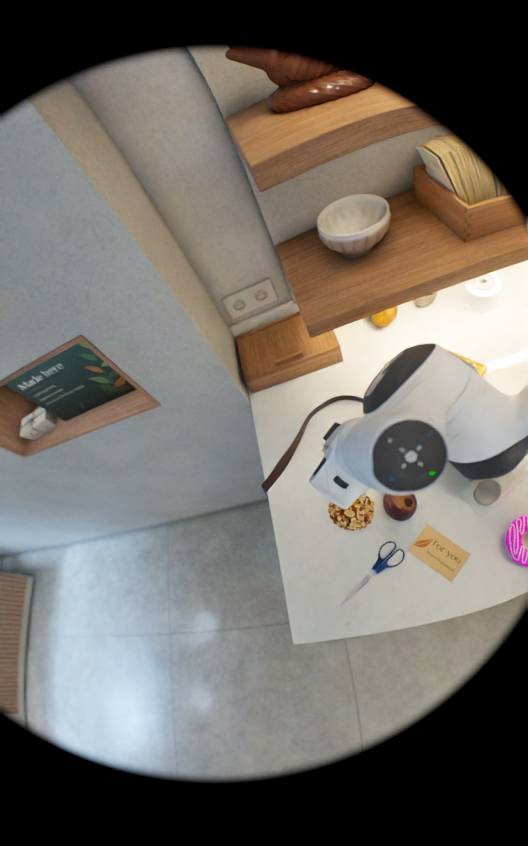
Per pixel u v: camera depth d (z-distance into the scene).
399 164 0.645
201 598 1.651
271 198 0.707
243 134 0.464
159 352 0.761
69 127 0.427
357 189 0.695
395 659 1.165
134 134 0.588
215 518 1.839
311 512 0.744
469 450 0.312
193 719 1.363
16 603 2.034
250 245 0.823
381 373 0.373
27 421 1.102
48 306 0.623
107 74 0.481
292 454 0.831
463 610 0.522
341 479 0.428
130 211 0.557
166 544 1.897
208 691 1.406
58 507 1.590
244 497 1.694
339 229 0.678
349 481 0.424
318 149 0.371
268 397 0.954
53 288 0.591
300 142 0.366
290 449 0.827
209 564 1.724
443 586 0.558
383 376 0.341
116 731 1.461
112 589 1.906
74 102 0.467
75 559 2.144
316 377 0.914
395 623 0.566
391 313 0.841
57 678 1.757
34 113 0.352
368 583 0.622
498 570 0.524
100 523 1.868
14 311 0.622
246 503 1.782
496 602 0.499
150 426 1.030
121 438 1.076
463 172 0.487
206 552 1.765
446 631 1.130
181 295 0.679
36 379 0.907
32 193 0.446
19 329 0.661
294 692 1.262
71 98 0.459
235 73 0.494
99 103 0.528
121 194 0.542
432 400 0.296
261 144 0.411
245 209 0.743
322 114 0.387
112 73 0.481
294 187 0.688
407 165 0.645
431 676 1.069
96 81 0.489
